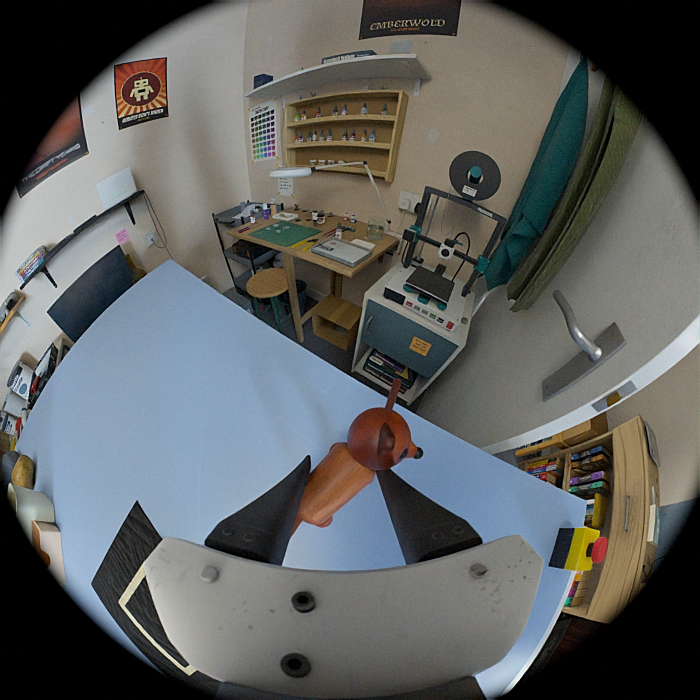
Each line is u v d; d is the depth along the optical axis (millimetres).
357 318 1195
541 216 281
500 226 432
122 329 260
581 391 133
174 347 254
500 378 372
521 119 204
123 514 86
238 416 211
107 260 414
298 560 123
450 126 374
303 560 124
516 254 408
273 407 224
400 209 762
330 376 258
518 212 366
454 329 617
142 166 357
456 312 622
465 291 665
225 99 401
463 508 164
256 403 224
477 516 155
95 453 113
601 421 506
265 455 189
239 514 57
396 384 129
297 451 197
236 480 166
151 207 535
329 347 1318
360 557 132
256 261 1120
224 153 714
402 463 198
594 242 138
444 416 607
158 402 197
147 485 127
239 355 262
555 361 206
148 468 141
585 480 365
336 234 704
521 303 281
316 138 610
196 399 213
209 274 1222
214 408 211
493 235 466
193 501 138
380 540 144
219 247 1172
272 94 405
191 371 235
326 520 117
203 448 179
